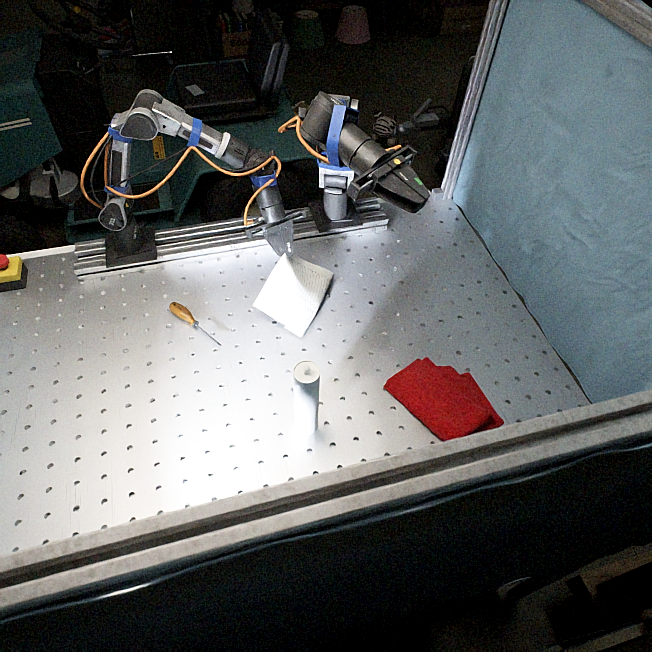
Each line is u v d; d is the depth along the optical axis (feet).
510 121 3.990
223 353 3.875
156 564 0.937
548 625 5.207
